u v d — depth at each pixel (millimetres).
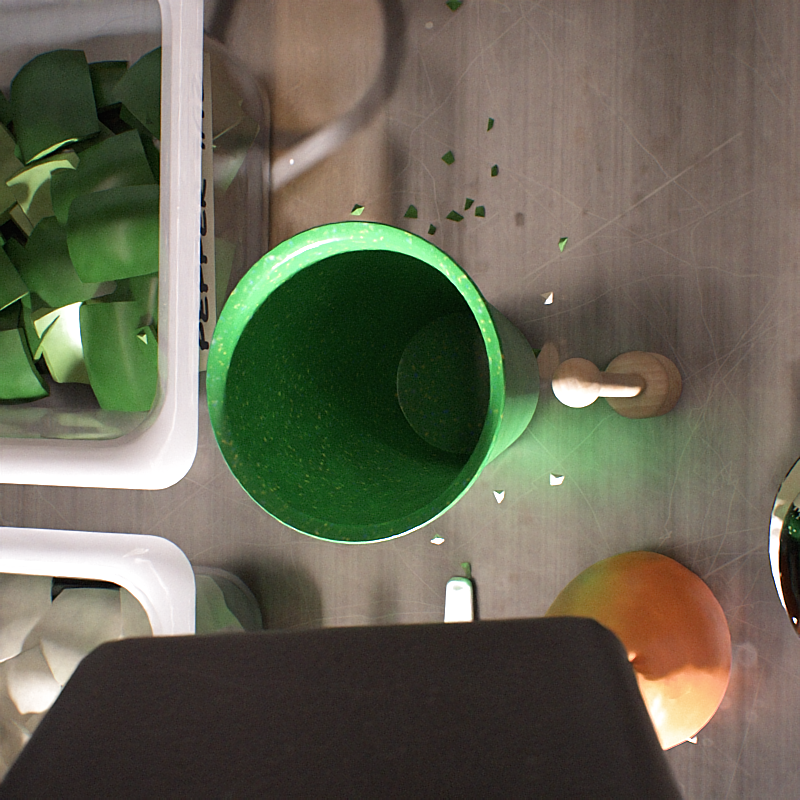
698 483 456
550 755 65
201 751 67
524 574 476
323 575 500
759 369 450
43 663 477
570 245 470
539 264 474
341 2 497
